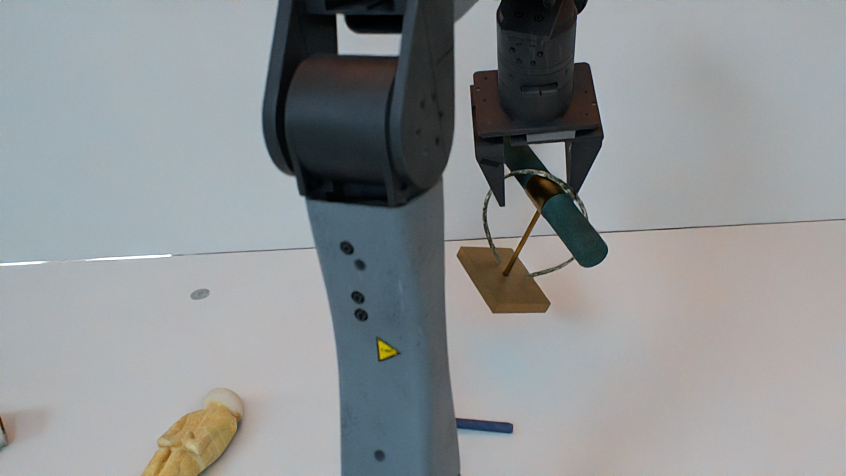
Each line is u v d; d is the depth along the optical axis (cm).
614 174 107.1
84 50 105.7
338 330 48.4
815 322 89.3
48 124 111.0
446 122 44.5
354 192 49.2
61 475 81.3
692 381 83.2
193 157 111.3
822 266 98.3
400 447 49.0
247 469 79.2
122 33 104.2
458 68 102.5
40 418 89.5
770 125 102.3
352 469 50.7
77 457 83.4
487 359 89.9
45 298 111.9
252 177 111.9
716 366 84.8
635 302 96.1
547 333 92.8
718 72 99.9
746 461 73.3
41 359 99.3
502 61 68.9
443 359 49.0
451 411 51.0
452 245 112.4
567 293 99.3
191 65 105.4
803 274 97.3
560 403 82.5
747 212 107.9
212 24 102.7
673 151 104.9
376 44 102.0
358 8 42.8
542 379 86.0
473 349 91.7
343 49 102.7
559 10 65.1
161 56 105.2
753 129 102.7
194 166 111.9
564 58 67.4
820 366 83.1
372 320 47.0
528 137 72.8
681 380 83.5
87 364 97.4
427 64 41.7
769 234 105.9
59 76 107.7
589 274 102.4
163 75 106.3
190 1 101.6
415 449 48.6
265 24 102.1
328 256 45.8
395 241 43.3
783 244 103.5
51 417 89.4
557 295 99.1
